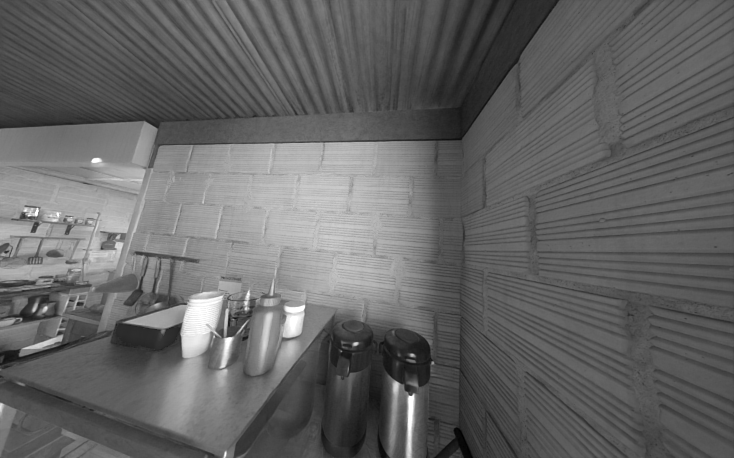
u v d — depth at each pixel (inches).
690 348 7.03
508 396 16.11
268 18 23.51
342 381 18.69
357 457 17.88
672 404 7.30
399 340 19.76
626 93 9.48
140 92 38.26
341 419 18.11
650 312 8.24
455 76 27.92
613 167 9.83
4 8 25.10
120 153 42.30
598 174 10.56
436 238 29.57
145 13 24.36
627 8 9.67
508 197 18.17
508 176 18.29
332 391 19.04
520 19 18.21
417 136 33.09
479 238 22.96
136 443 8.00
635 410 8.38
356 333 20.45
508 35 20.01
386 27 23.25
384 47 25.36
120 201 86.96
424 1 20.40
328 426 18.57
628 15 9.68
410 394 16.26
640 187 8.75
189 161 42.23
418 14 21.32
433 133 32.66
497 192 19.99
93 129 45.61
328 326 30.21
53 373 10.73
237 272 34.76
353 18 22.53
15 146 50.38
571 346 11.29
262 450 17.66
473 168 26.10
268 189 36.91
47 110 46.81
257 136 39.57
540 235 14.10
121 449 8.07
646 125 8.64
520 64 17.78
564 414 11.34
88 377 10.68
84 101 42.10
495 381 17.97
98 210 80.63
